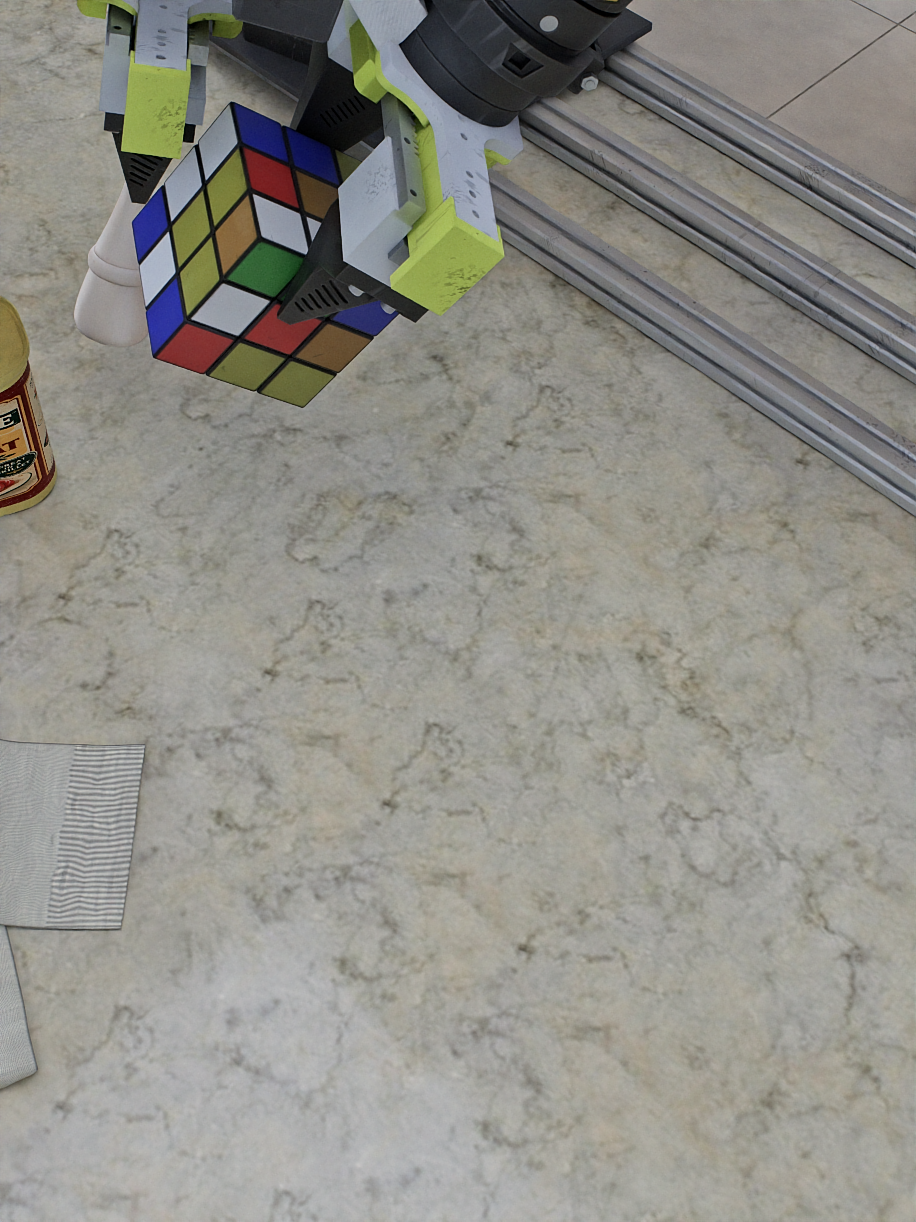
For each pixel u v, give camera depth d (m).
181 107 0.582
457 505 0.741
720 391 0.787
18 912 0.615
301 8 0.483
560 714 0.676
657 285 0.800
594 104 0.917
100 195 0.863
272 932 0.615
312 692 0.680
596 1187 0.561
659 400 0.782
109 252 0.711
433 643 0.696
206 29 0.628
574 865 0.635
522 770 0.660
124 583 0.711
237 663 0.688
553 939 0.616
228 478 0.748
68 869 0.626
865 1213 0.557
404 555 0.723
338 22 0.617
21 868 0.626
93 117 0.902
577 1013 0.599
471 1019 0.597
